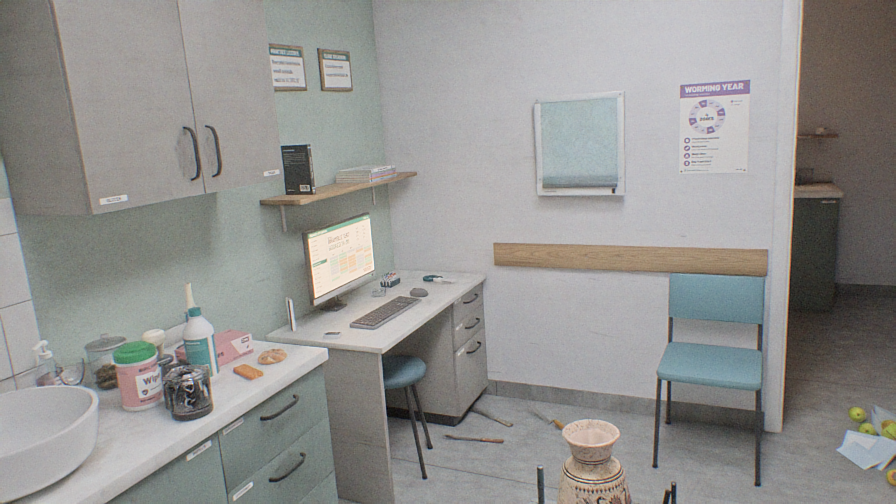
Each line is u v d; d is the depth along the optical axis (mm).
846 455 2904
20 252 1825
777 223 2932
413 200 3703
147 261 2230
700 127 2988
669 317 3143
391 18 3508
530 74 3262
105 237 2079
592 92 3156
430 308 3022
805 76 4915
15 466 1315
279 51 2812
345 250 3046
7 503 1376
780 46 2787
